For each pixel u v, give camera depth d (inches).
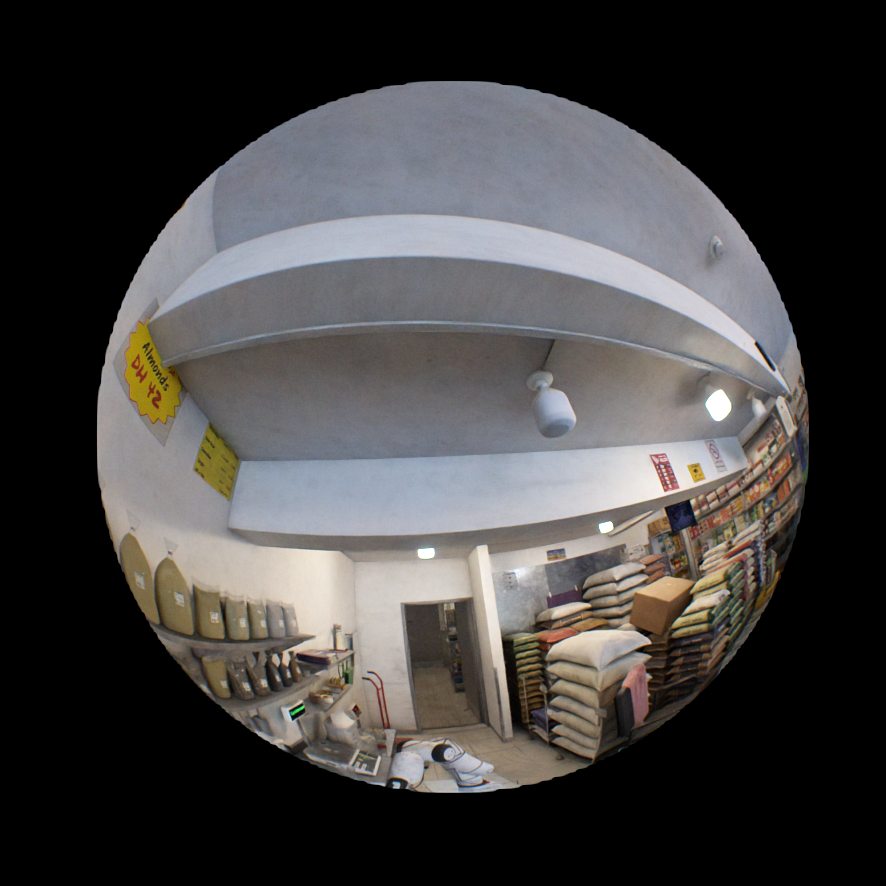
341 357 28.99
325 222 28.42
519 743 58.07
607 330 27.19
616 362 33.71
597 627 101.28
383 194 27.35
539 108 13.16
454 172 25.57
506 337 29.48
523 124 17.34
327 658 47.45
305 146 16.20
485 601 105.74
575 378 35.97
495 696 81.78
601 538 153.77
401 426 40.91
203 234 19.37
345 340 27.20
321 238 22.77
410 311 23.93
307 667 43.76
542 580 137.28
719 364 31.87
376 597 124.34
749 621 23.38
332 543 43.18
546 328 26.77
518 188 27.87
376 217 29.18
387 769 20.01
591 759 19.25
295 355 27.45
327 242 21.62
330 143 17.42
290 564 59.64
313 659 45.35
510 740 62.51
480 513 43.90
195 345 20.49
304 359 28.19
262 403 32.56
